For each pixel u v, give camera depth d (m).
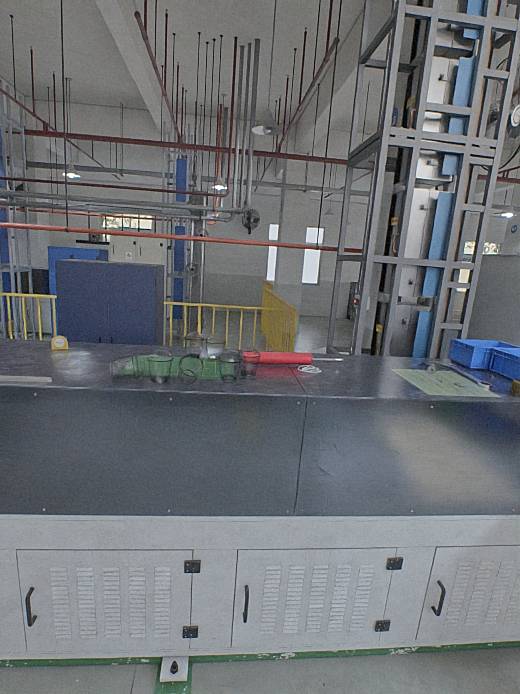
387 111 2.086
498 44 2.190
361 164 2.691
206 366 1.657
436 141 2.173
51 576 1.471
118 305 2.961
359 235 12.186
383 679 1.648
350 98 5.487
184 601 1.554
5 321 6.276
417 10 1.983
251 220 11.418
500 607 1.717
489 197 2.246
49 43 5.627
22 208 7.688
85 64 6.233
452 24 2.116
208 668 1.647
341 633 1.670
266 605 1.596
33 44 5.678
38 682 1.537
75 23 5.074
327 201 11.854
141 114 8.128
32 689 1.510
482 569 1.658
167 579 1.516
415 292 2.477
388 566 1.592
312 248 3.487
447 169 2.240
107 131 8.145
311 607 1.614
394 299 2.342
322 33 4.947
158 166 11.029
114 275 2.906
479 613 1.718
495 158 2.196
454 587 1.667
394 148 3.111
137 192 11.306
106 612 1.533
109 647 1.576
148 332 3.031
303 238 8.898
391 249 2.435
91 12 4.810
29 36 5.458
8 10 4.850
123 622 1.552
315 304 12.584
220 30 5.041
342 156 8.691
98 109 8.031
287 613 1.616
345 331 10.282
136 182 11.076
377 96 6.693
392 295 2.335
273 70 6.038
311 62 5.706
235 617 1.596
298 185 8.471
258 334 9.041
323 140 8.576
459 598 1.685
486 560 1.648
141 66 5.310
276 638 1.643
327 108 5.911
